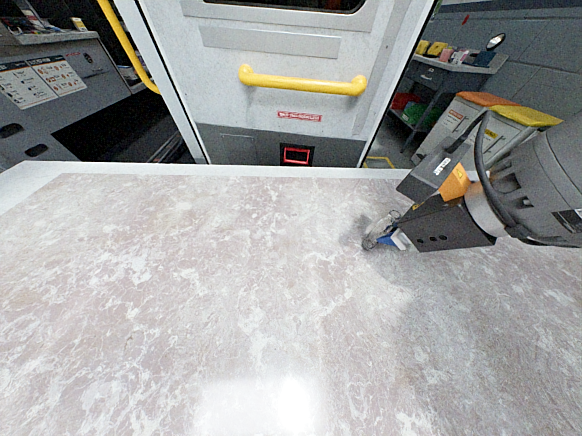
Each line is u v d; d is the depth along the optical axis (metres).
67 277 0.279
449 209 0.172
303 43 0.424
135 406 0.193
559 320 0.278
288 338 0.242
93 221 0.353
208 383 0.208
